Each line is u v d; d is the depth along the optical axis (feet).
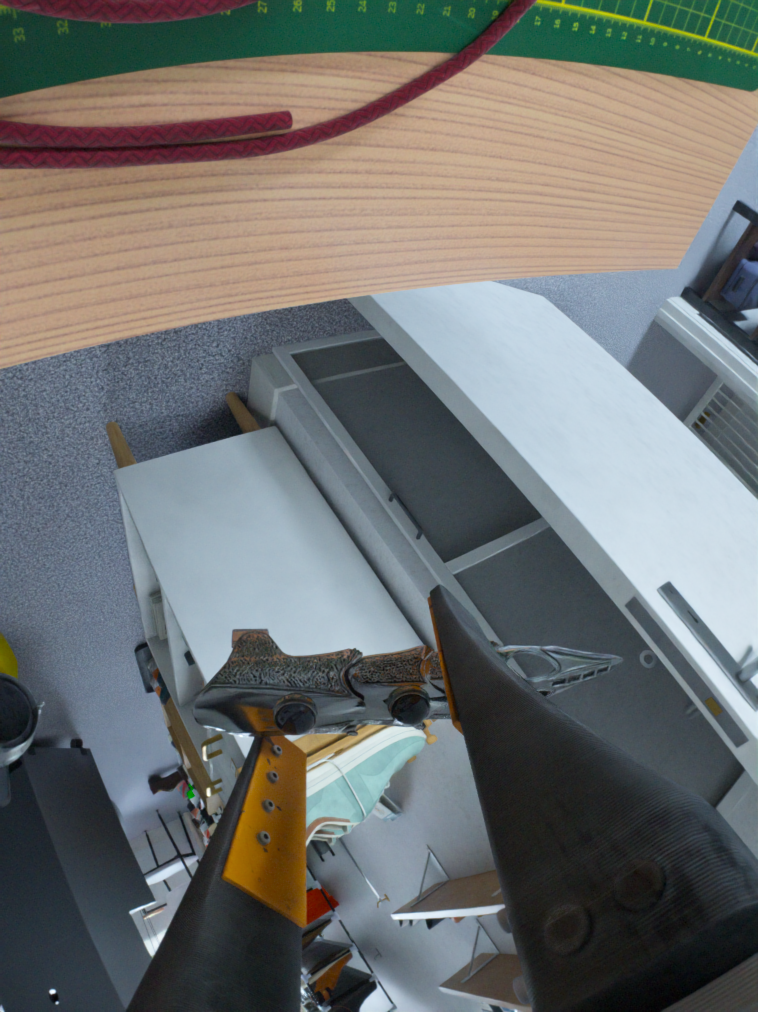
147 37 0.358
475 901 2.854
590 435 3.212
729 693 2.019
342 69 0.472
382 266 0.707
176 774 10.613
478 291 4.347
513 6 0.475
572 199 0.793
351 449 3.648
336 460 3.666
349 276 0.691
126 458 3.560
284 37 0.414
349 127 0.509
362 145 0.553
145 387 3.713
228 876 0.291
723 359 6.665
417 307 3.382
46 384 3.222
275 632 3.023
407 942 5.631
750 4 0.617
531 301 5.003
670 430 4.223
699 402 11.196
